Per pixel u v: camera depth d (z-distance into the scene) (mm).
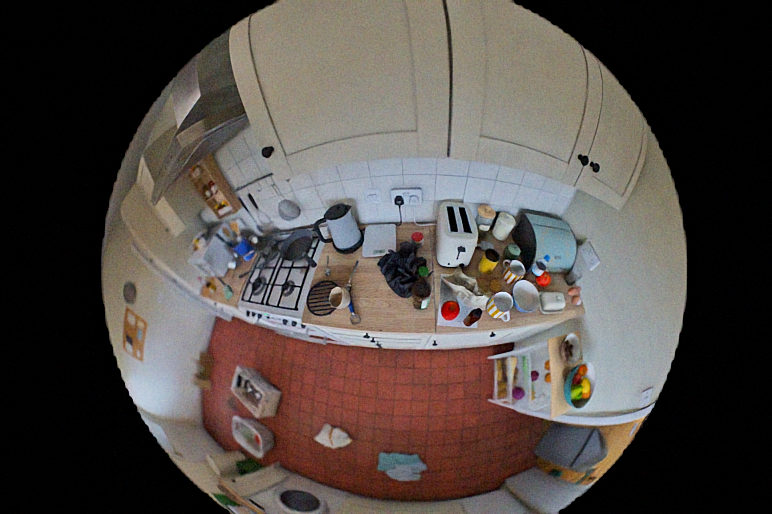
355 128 296
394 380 1269
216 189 571
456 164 629
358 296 737
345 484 637
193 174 433
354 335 924
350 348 1453
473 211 841
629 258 231
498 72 134
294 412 1081
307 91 198
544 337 877
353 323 666
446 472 692
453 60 137
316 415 1084
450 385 1190
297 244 934
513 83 144
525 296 635
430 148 328
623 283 270
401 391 1209
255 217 916
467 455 771
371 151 344
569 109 121
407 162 650
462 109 232
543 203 686
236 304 773
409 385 1233
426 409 1096
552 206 682
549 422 718
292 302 769
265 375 1279
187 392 668
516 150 281
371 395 1203
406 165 663
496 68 127
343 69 167
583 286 563
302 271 868
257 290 812
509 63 103
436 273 763
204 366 1166
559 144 219
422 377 1262
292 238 949
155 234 343
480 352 1310
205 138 164
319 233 787
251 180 665
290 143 308
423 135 301
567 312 555
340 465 781
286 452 790
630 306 210
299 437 925
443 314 610
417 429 997
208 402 893
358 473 735
